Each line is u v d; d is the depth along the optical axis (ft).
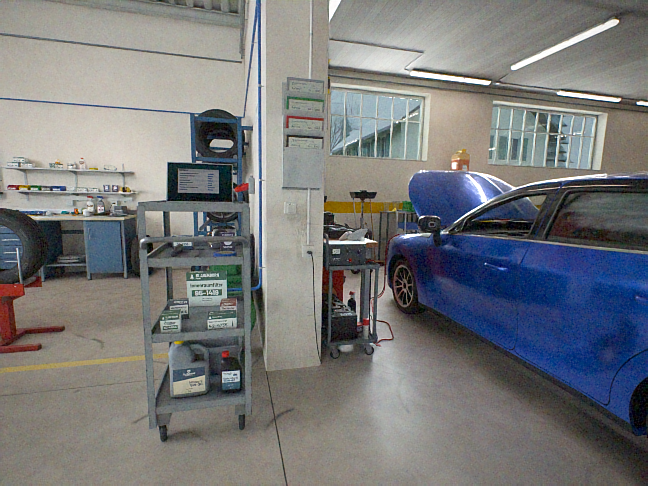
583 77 19.858
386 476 5.057
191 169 5.906
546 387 7.573
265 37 6.997
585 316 5.785
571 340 6.146
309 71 7.241
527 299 6.886
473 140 22.372
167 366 6.638
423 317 11.881
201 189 5.890
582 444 5.814
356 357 8.801
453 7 12.915
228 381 5.896
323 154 7.264
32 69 15.929
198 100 17.894
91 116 16.786
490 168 23.003
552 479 5.068
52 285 14.907
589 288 5.670
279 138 7.341
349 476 5.043
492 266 7.646
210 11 17.095
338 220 20.788
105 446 5.534
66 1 15.587
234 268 8.846
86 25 16.216
